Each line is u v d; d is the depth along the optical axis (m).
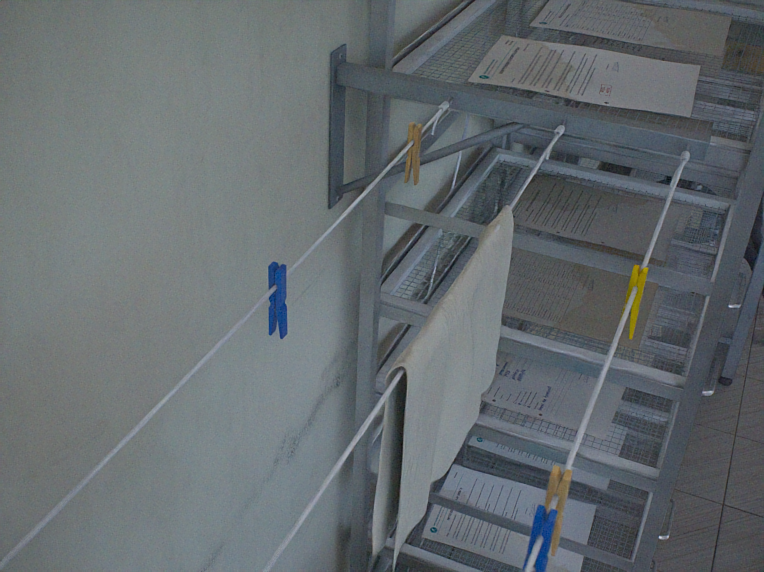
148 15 0.809
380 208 1.345
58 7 0.705
